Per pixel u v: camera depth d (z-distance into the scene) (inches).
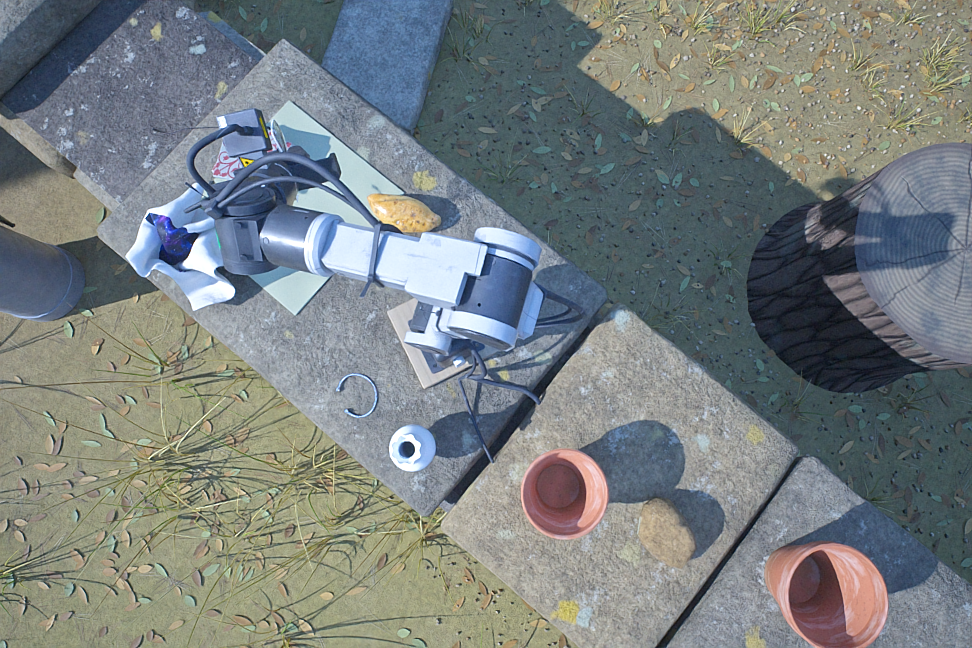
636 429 36.59
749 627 34.86
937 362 49.75
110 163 42.16
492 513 35.80
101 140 42.42
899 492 63.69
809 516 35.86
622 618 34.92
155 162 42.19
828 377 63.58
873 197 50.19
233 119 24.76
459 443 36.40
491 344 21.72
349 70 67.74
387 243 21.12
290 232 21.49
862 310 50.93
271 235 21.71
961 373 65.66
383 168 39.10
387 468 36.15
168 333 65.88
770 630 34.85
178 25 43.84
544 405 36.79
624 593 35.13
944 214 50.00
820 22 72.30
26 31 40.99
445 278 20.27
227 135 24.89
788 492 36.26
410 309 37.13
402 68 67.81
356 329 37.45
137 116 42.72
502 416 36.67
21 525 62.59
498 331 20.12
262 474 63.63
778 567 33.00
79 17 43.35
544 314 37.67
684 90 70.68
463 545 35.50
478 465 39.12
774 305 63.15
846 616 32.26
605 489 32.11
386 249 21.08
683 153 68.00
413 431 33.81
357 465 63.74
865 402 65.21
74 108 42.78
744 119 67.88
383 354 37.22
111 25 43.80
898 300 48.83
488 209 38.71
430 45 68.29
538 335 37.46
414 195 38.83
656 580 35.25
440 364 34.60
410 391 36.87
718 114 70.22
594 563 35.39
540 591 35.13
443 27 69.50
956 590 35.28
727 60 71.38
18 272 57.77
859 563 31.83
